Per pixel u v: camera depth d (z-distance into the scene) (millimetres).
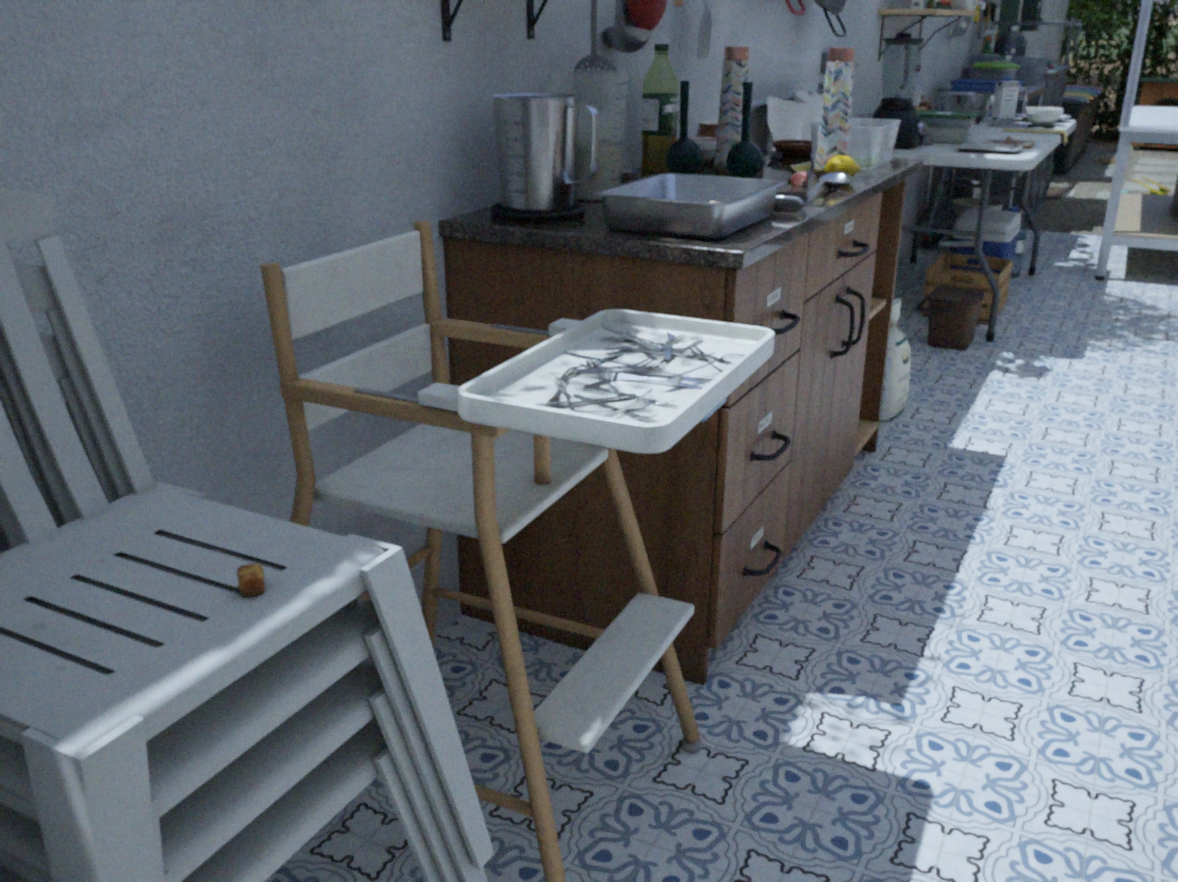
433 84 1894
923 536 2660
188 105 1432
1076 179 8668
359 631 1130
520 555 2169
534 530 2130
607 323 1628
